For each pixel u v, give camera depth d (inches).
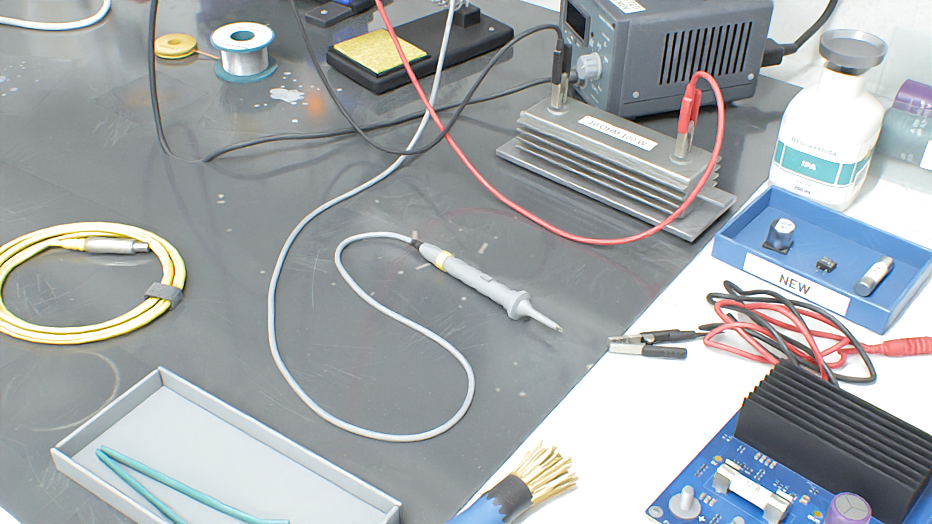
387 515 18.67
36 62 34.14
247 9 37.76
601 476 20.37
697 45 30.01
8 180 28.44
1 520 19.32
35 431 21.02
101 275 25.13
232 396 21.89
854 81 25.91
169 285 24.29
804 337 23.77
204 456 20.34
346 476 19.44
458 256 25.94
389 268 25.51
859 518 17.77
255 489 19.70
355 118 31.45
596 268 25.62
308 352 23.02
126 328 23.29
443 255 25.20
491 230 26.86
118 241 25.60
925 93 30.42
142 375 22.36
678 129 25.92
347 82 33.31
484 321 23.95
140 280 24.99
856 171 26.94
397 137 30.58
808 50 34.80
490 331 23.67
